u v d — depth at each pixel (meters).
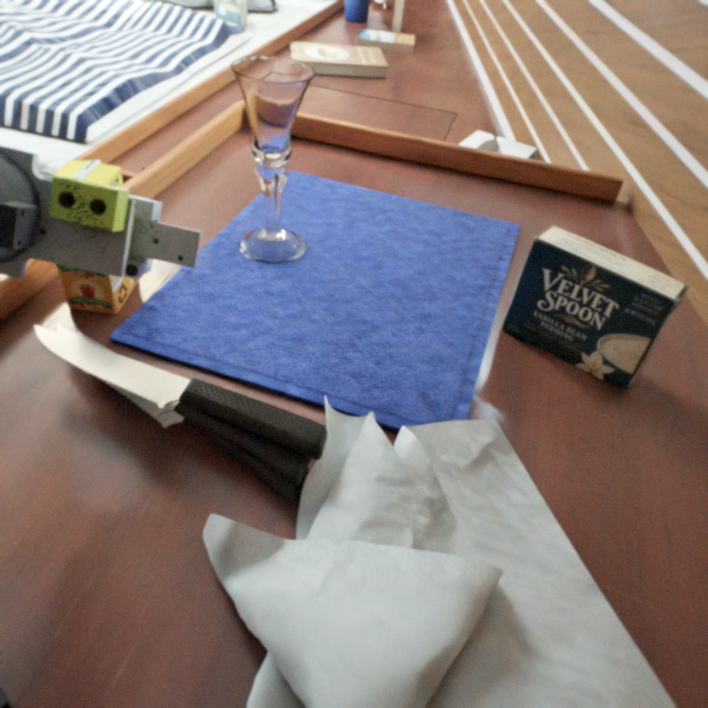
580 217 0.685
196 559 0.335
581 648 0.315
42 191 0.295
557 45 1.006
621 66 0.763
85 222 0.281
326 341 0.477
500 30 1.419
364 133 0.751
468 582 0.306
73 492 0.360
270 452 0.362
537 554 0.355
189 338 0.465
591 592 0.340
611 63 0.792
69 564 0.326
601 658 0.311
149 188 0.614
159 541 0.341
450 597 0.299
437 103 1.396
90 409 0.409
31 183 0.292
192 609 0.314
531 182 0.730
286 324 0.489
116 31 1.496
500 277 0.570
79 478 0.367
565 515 0.379
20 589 0.314
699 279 0.563
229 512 0.359
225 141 0.752
